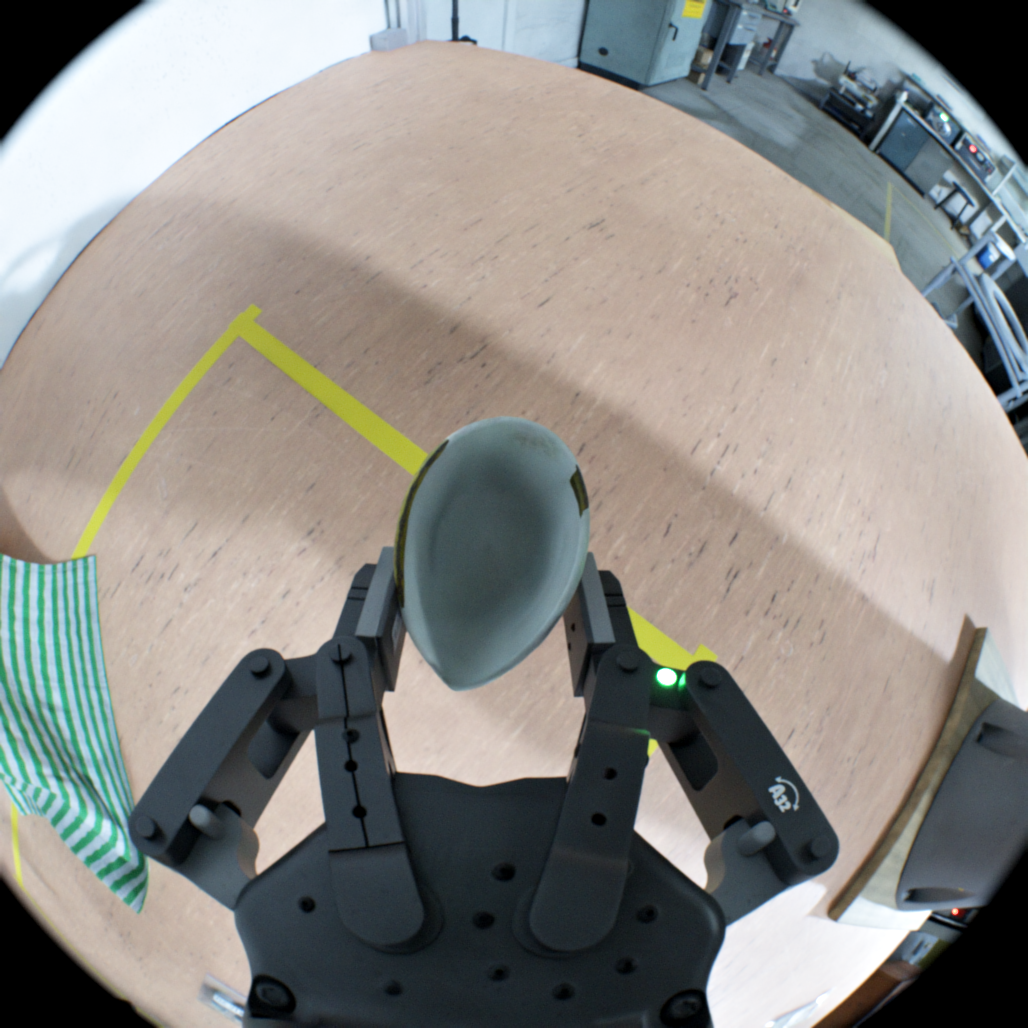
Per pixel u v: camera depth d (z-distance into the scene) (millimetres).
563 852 54
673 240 290
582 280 274
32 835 138
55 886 121
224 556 224
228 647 213
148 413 241
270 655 90
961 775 166
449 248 276
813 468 253
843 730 214
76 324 259
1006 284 1001
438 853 58
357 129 316
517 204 290
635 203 298
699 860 195
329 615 221
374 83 347
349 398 247
